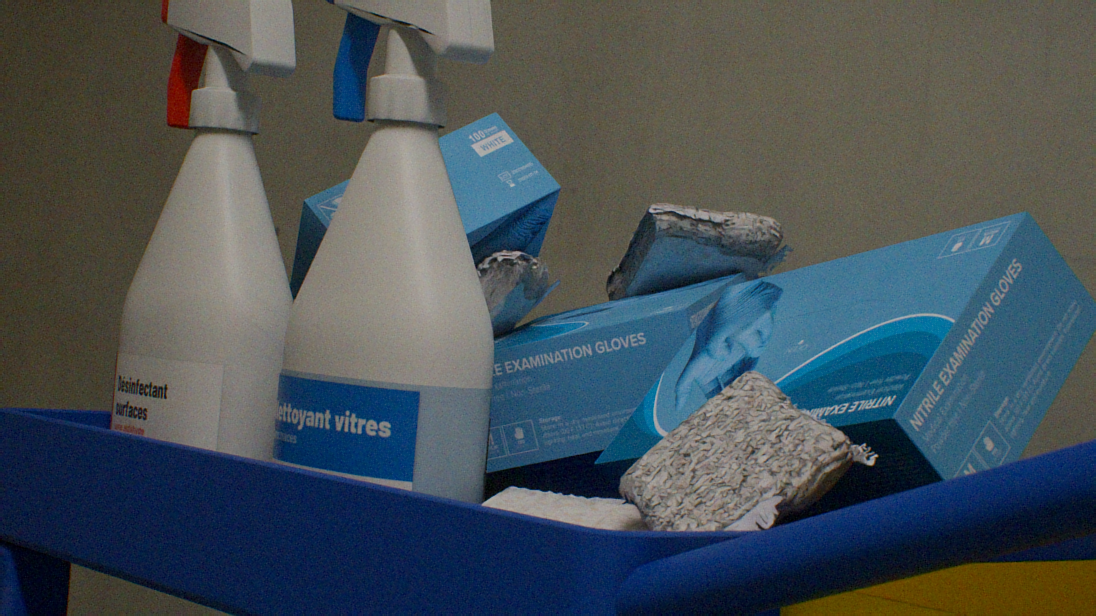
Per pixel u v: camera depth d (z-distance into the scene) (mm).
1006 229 769
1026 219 769
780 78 1217
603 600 634
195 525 822
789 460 689
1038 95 1068
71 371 1917
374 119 843
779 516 692
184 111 989
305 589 756
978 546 532
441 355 798
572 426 913
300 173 1628
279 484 775
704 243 1042
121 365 959
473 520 680
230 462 805
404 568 708
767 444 702
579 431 913
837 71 1181
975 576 721
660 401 858
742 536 664
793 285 863
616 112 1331
